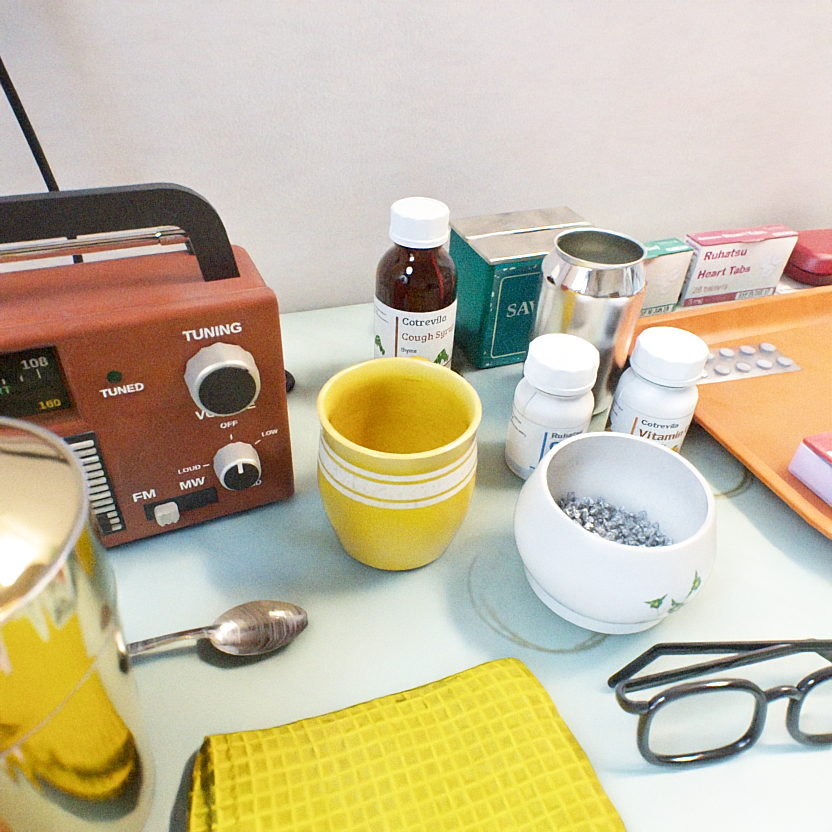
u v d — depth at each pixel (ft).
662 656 1.053
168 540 1.187
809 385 1.637
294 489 1.251
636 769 0.917
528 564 1.042
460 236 1.572
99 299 0.955
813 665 1.055
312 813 0.826
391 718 0.921
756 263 1.931
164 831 0.834
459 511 1.083
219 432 1.096
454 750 0.892
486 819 0.832
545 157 1.807
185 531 1.205
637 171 1.933
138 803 0.789
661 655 0.990
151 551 1.167
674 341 1.271
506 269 1.488
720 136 1.958
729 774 0.919
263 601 1.065
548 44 1.630
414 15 1.492
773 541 1.253
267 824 0.808
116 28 1.330
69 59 1.335
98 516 1.082
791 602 1.147
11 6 1.261
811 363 1.715
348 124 1.583
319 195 1.661
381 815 0.829
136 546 1.174
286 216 1.665
